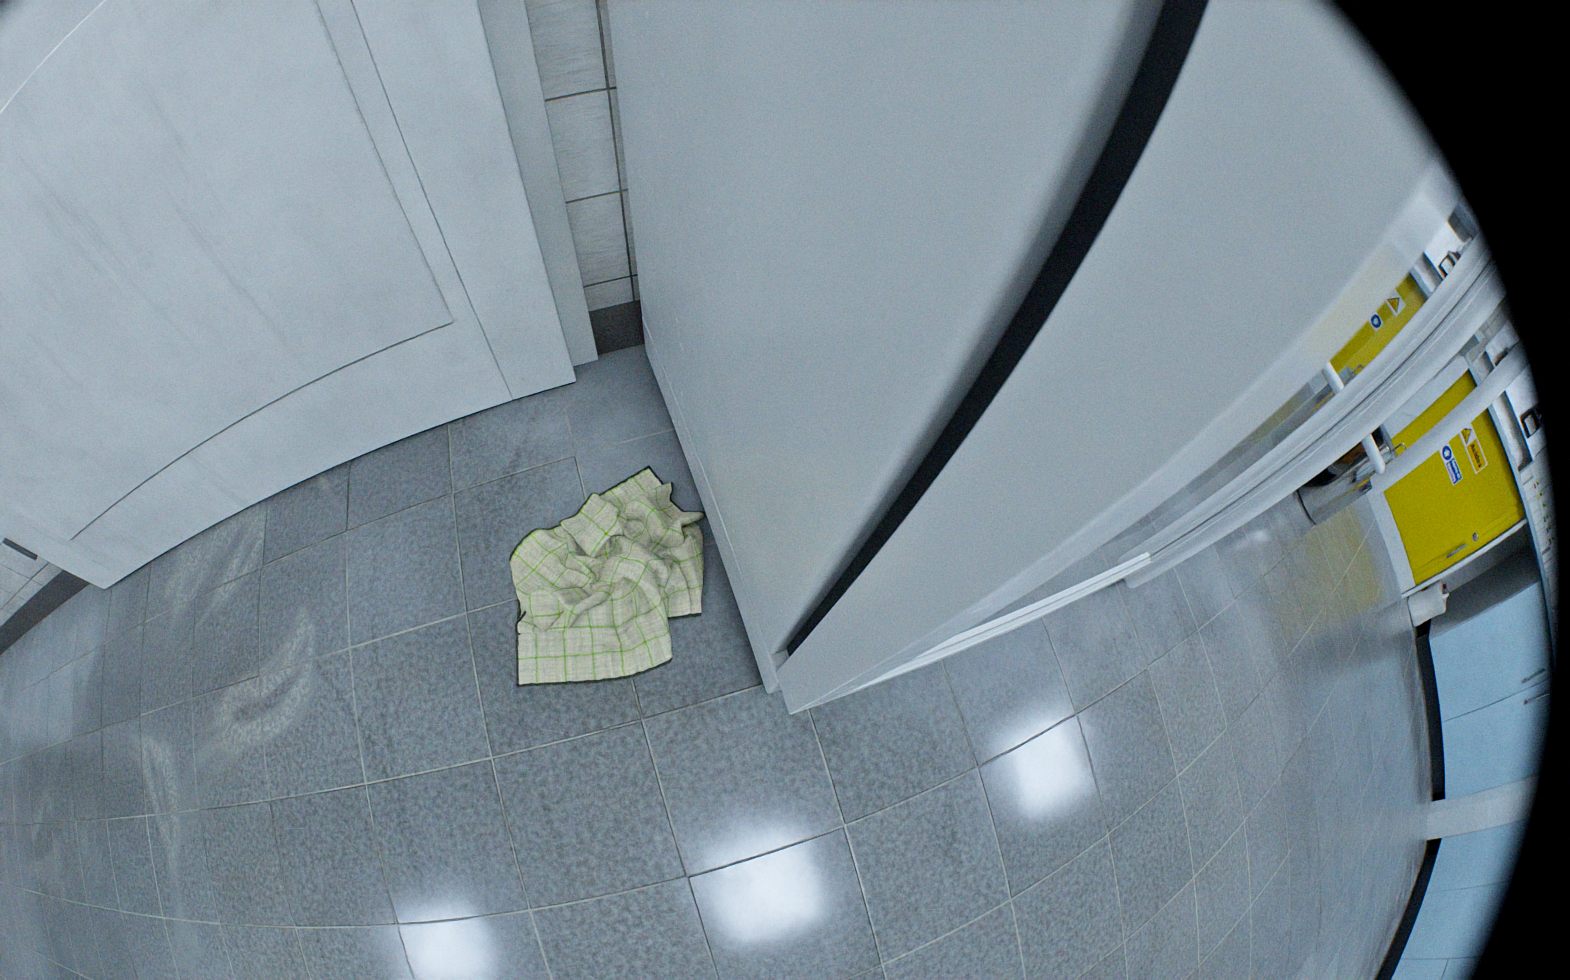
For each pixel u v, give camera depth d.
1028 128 0.062
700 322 0.399
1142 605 0.616
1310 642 0.541
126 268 0.279
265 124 0.248
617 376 0.792
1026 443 0.112
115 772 0.592
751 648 0.634
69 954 0.421
